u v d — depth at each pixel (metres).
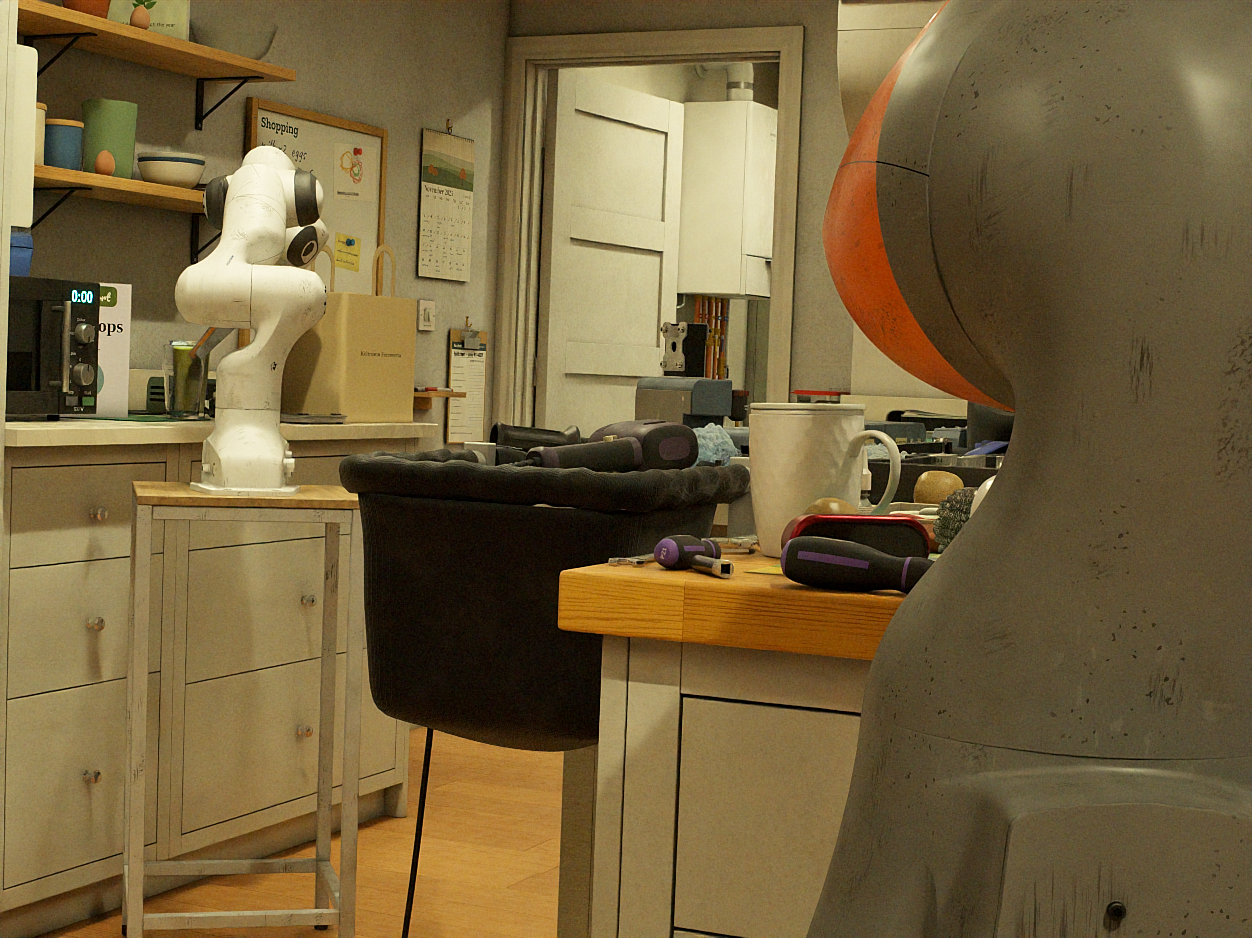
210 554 3.861
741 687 1.282
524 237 6.095
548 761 5.337
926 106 0.732
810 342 5.698
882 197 0.749
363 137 5.334
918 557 1.223
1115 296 0.665
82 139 4.207
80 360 3.748
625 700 1.316
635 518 1.852
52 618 3.448
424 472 1.889
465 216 5.872
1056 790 0.664
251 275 3.358
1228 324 0.655
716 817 1.291
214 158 4.757
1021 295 0.692
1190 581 0.677
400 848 4.297
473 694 1.907
